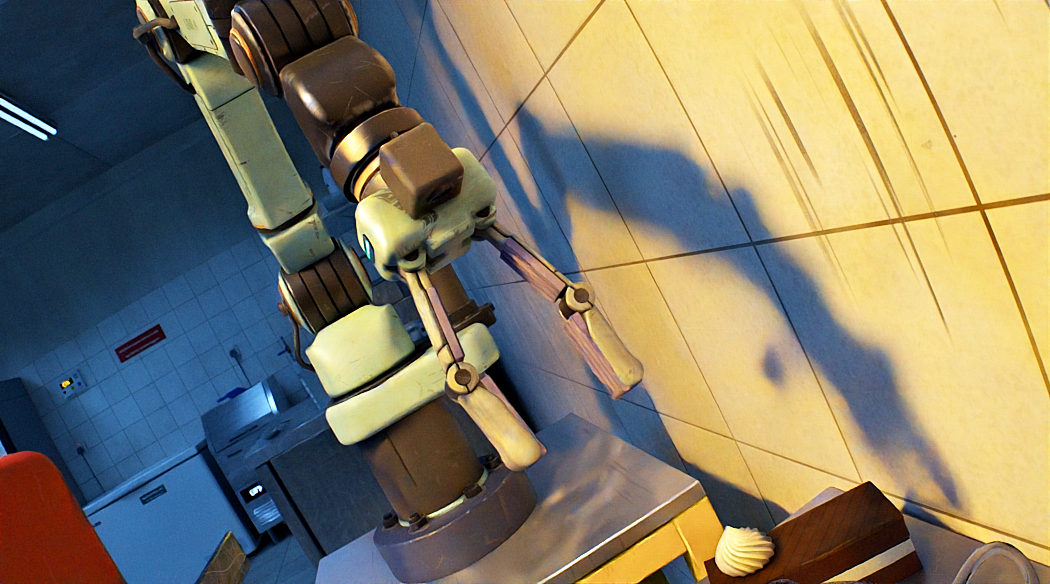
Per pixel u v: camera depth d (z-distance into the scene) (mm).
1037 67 222
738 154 437
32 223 4867
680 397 772
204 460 4490
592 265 823
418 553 633
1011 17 221
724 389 647
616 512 583
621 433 1115
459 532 628
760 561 393
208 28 381
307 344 5271
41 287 4871
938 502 409
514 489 669
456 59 898
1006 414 319
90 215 4963
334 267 659
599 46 531
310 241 638
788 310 475
